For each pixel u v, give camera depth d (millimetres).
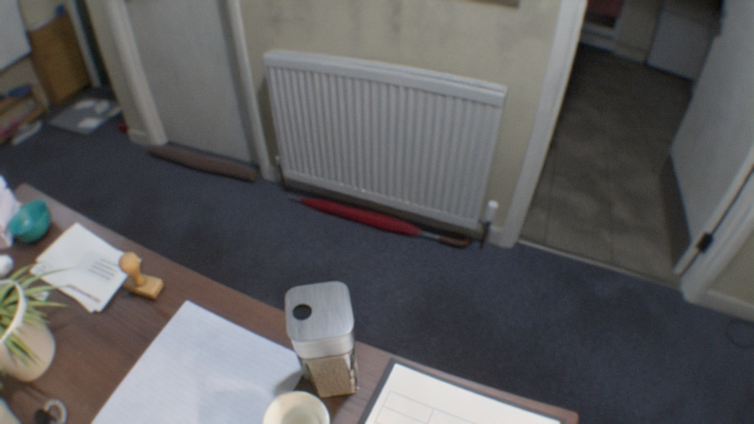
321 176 1724
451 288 1523
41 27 2369
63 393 407
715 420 1031
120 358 455
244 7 1388
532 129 1272
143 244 1680
